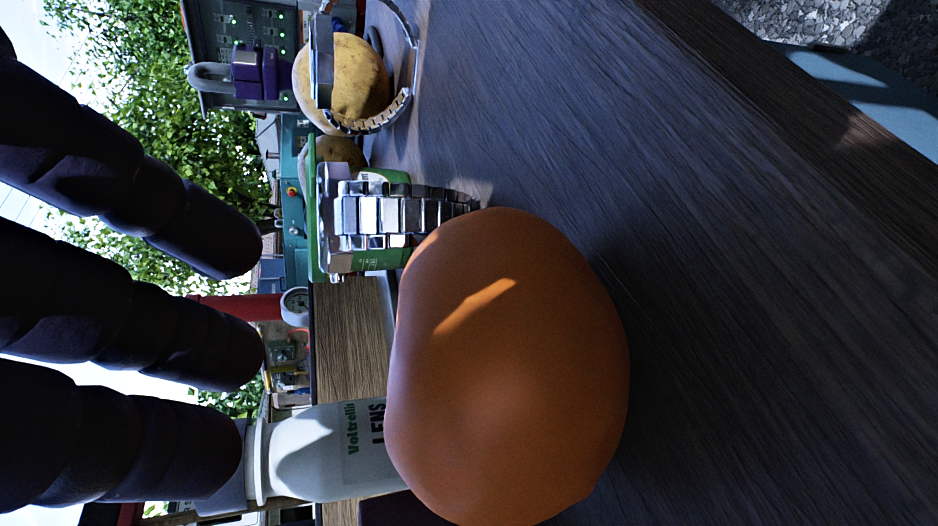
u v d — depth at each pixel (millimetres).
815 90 88
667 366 95
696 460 88
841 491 64
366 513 162
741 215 78
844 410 64
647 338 100
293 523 1248
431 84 262
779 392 72
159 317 81
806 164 68
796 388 70
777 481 73
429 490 92
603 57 112
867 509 61
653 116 97
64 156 73
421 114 286
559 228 134
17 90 68
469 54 201
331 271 188
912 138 507
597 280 97
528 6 148
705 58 87
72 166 74
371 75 345
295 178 2747
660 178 95
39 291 66
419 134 292
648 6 101
